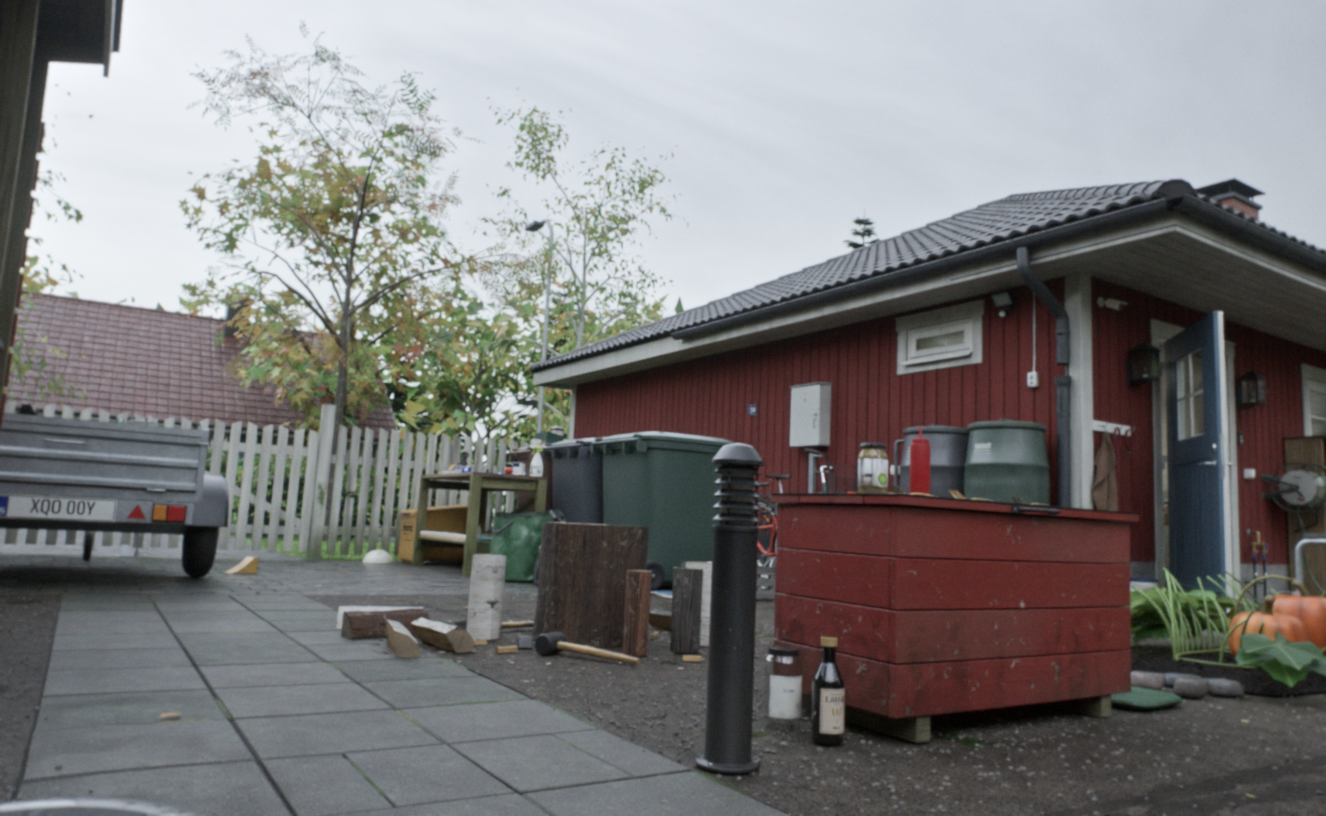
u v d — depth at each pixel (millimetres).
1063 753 1965
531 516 6155
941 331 7695
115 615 3452
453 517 7778
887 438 8053
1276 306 7271
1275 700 2776
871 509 2066
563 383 13364
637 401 11849
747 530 1755
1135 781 1754
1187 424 11959
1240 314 7580
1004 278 6886
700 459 6139
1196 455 6394
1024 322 7001
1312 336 8232
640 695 2397
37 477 4143
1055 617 2268
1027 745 2029
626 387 12157
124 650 2681
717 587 1753
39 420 4161
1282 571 7970
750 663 1735
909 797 1586
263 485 7460
